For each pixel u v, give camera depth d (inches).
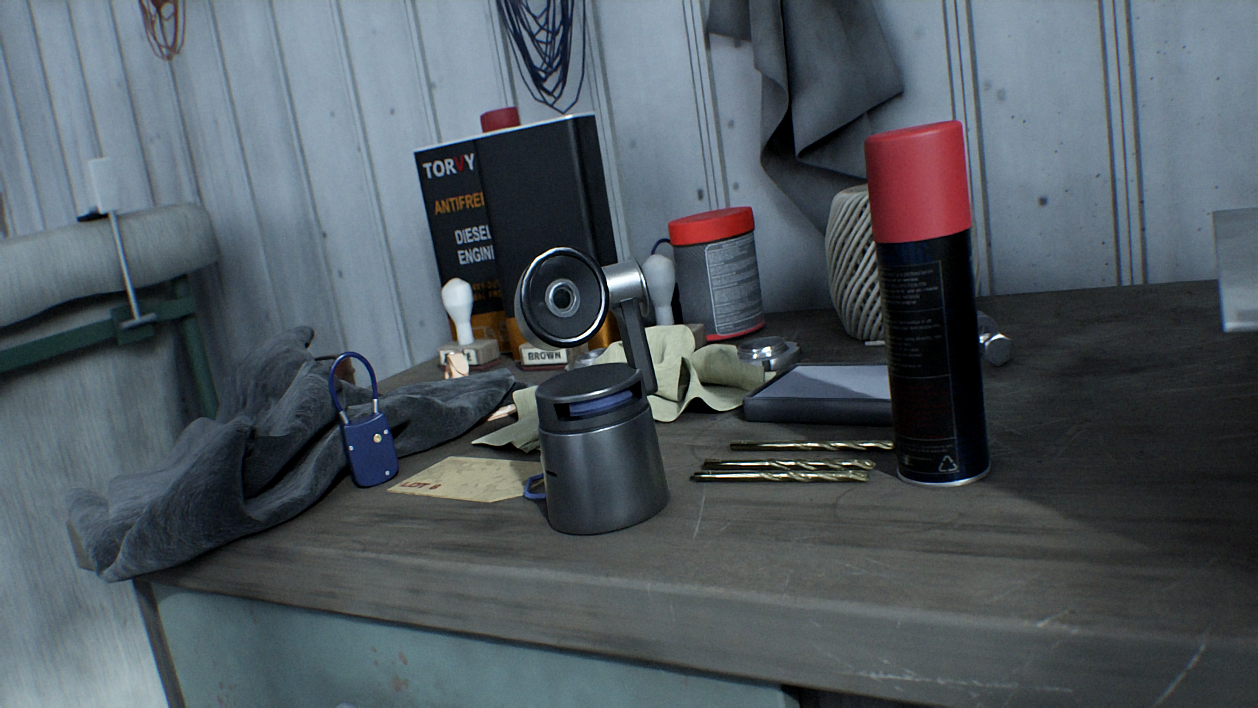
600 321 17.90
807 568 15.20
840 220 27.54
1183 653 11.51
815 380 23.20
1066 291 29.07
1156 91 27.86
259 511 22.42
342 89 45.43
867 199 26.72
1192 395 18.90
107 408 44.03
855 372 23.18
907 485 17.55
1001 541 14.80
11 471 40.08
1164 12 27.21
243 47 48.38
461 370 32.06
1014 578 13.67
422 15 41.75
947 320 16.48
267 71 47.87
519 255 34.17
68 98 58.21
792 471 18.74
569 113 39.00
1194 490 15.03
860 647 13.94
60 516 41.81
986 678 13.00
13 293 38.30
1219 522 13.88
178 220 45.00
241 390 29.17
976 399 16.94
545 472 18.71
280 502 22.49
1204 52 26.91
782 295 36.00
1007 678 12.84
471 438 26.50
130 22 52.94
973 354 16.79
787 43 30.94
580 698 18.10
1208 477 15.34
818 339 29.48
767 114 32.50
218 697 25.51
